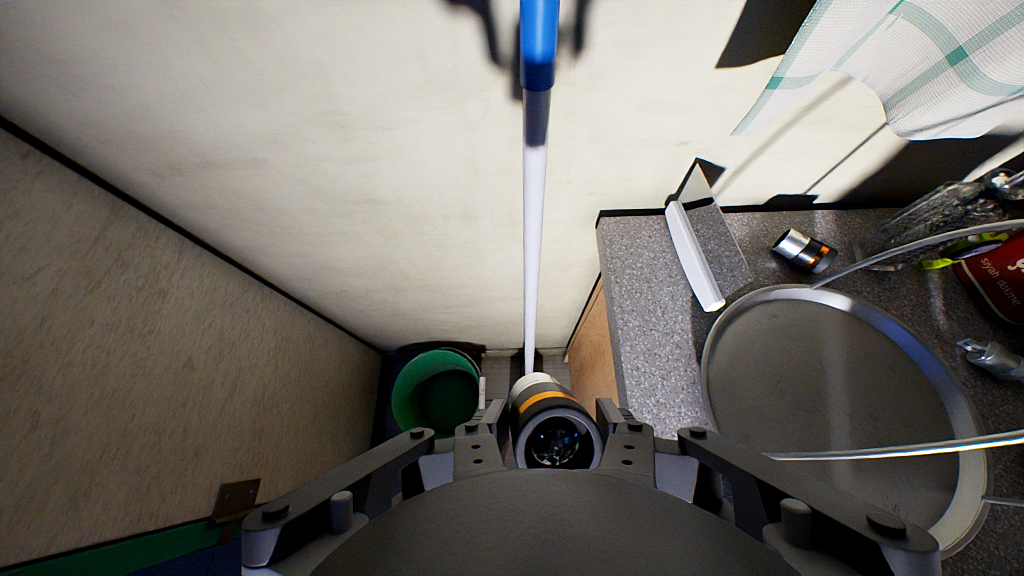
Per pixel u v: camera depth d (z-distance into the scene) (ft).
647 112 1.120
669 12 0.857
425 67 0.973
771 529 0.241
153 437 1.496
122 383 1.385
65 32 0.875
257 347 2.098
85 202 1.283
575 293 2.507
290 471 2.363
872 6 0.581
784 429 1.167
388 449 0.349
